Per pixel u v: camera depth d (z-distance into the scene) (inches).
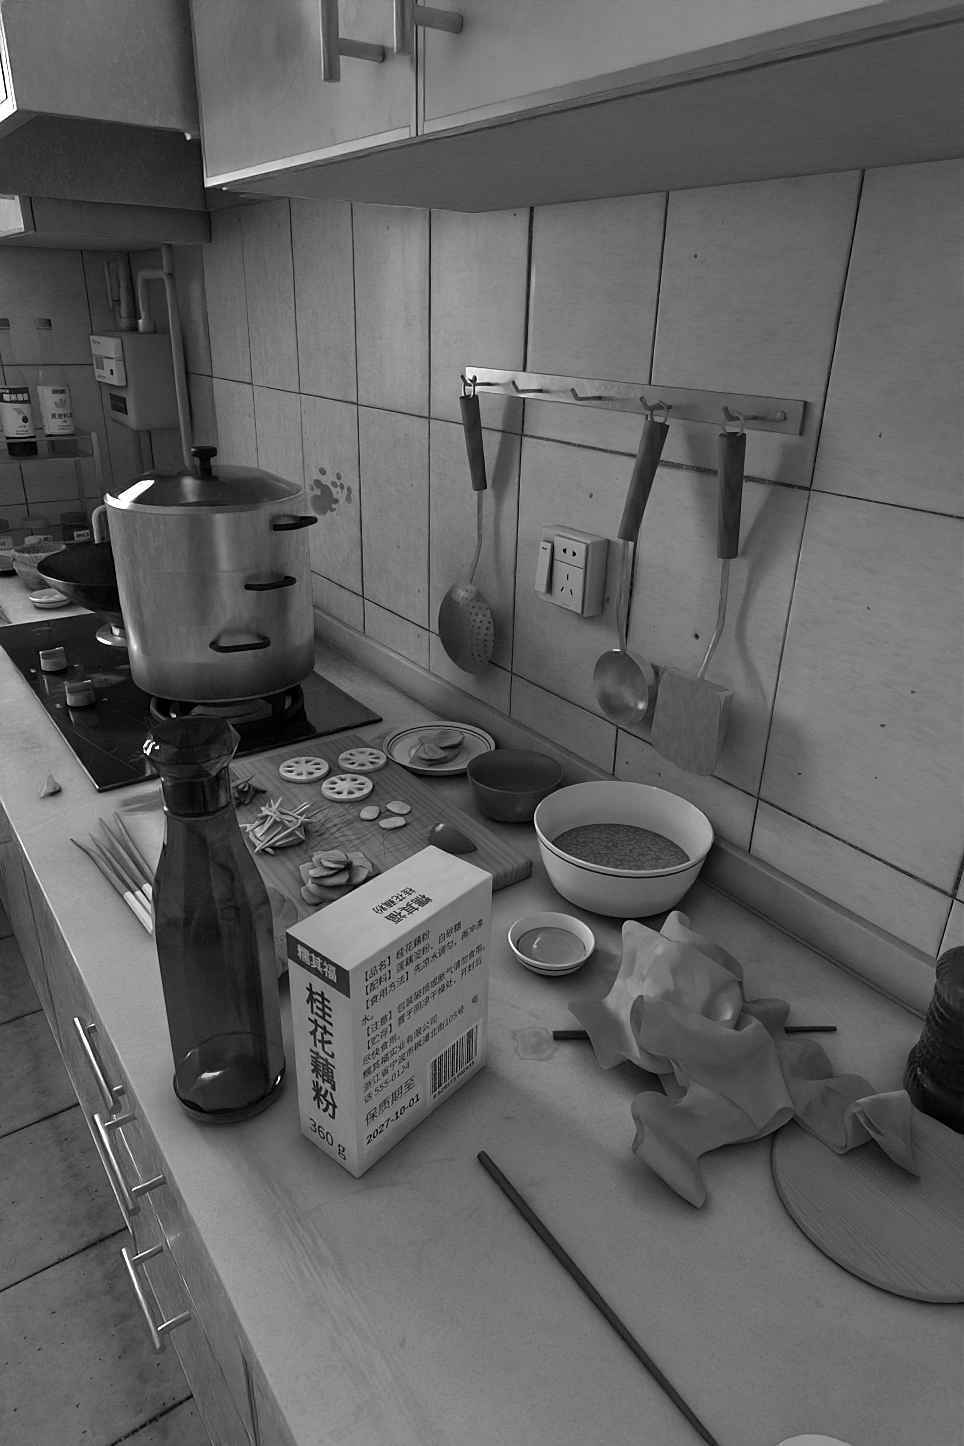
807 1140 25.88
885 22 13.79
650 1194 24.56
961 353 25.97
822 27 14.57
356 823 40.19
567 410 39.81
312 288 55.93
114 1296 53.47
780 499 31.93
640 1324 21.40
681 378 34.33
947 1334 21.34
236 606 45.96
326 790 42.38
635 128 21.81
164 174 62.15
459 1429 19.31
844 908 33.31
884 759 30.84
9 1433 46.90
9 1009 74.89
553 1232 23.49
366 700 55.00
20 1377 49.35
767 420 31.47
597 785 39.47
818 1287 22.31
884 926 32.29
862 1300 22.03
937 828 29.82
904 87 17.37
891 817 31.12
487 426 44.67
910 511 28.21
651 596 38.08
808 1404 19.90
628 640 39.84
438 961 24.80
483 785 40.75
